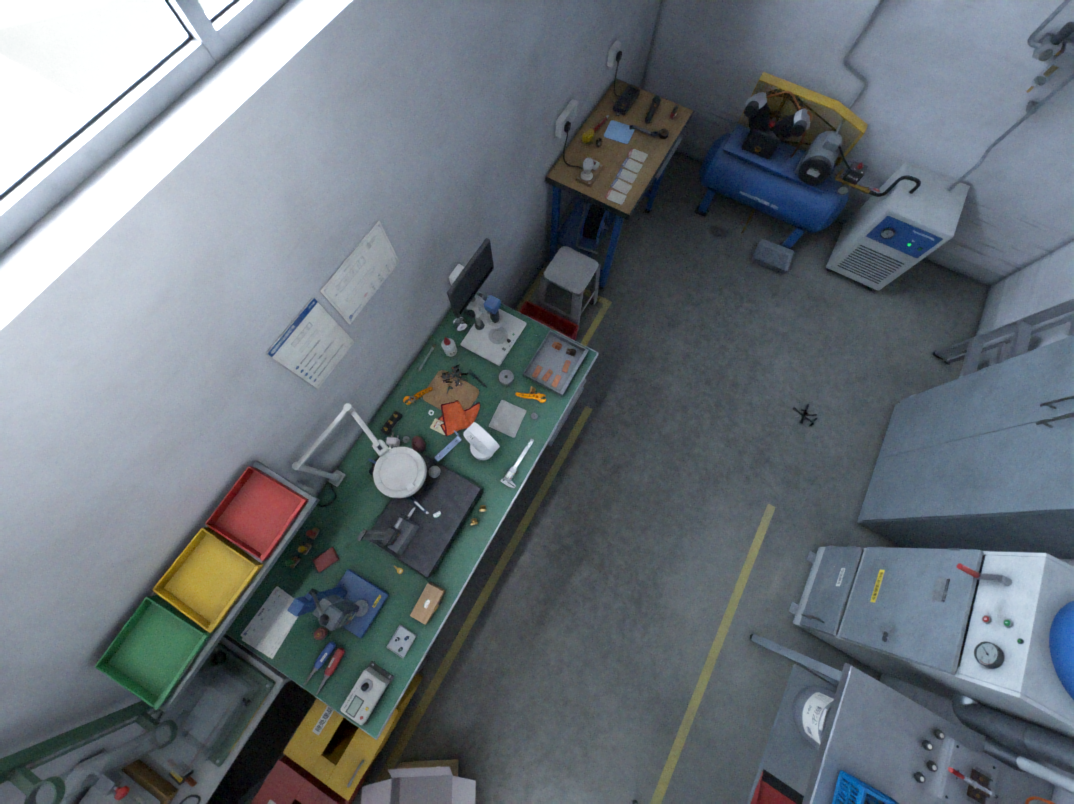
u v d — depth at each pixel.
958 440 2.185
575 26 1.864
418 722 2.269
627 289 3.084
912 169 2.661
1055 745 1.378
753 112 2.579
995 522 1.868
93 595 1.082
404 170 1.343
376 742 1.837
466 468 1.879
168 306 0.902
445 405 1.958
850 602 2.088
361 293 1.440
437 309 1.998
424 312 1.901
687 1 2.611
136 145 0.804
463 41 1.299
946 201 2.590
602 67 2.350
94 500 0.963
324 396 1.543
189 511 1.233
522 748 2.242
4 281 0.712
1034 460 1.770
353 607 1.548
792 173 2.775
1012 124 2.349
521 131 1.889
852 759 1.537
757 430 2.782
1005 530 1.881
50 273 0.718
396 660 1.652
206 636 1.189
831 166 2.589
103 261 0.763
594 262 2.620
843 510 2.637
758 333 2.994
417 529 1.711
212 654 1.631
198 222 0.874
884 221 2.632
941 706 2.002
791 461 2.724
